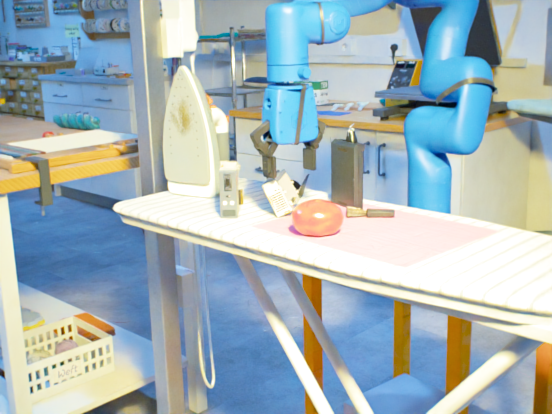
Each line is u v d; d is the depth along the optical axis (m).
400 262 1.089
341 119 3.268
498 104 3.222
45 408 2.105
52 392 2.174
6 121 2.887
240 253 1.263
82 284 3.644
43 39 6.111
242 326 3.084
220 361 2.771
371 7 1.412
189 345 2.362
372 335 2.959
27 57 5.683
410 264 1.079
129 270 3.831
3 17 6.438
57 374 2.174
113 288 3.575
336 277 1.118
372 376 2.620
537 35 3.232
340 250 1.154
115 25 5.193
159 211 1.433
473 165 2.987
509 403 2.411
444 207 1.600
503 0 3.309
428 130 1.544
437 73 1.537
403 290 1.046
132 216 1.453
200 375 2.387
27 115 5.935
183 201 1.507
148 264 1.720
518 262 1.077
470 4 1.518
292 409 2.414
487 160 3.067
